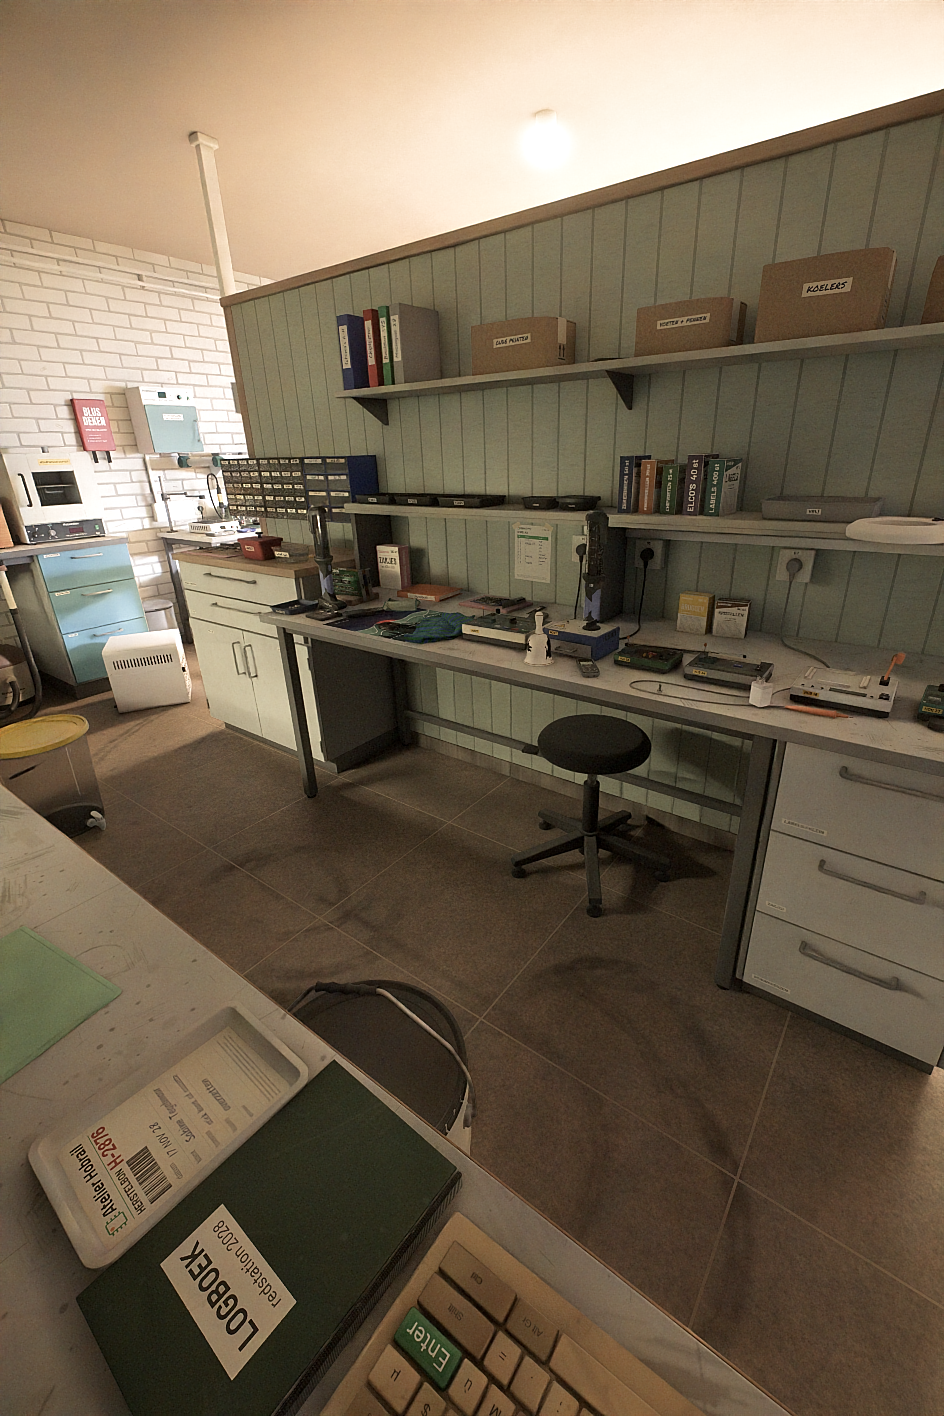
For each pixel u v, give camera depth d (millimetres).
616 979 1555
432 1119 852
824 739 1121
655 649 1519
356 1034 981
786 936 1328
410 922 1763
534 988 1536
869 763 1111
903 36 1952
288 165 2703
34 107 2206
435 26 1844
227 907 1842
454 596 2264
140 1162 477
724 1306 961
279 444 2712
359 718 2621
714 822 2044
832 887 1230
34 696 3458
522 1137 1205
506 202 3179
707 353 1421
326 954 1659
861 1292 972
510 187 2997
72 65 1977
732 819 2001
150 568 4188
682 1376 363
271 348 2543
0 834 912
